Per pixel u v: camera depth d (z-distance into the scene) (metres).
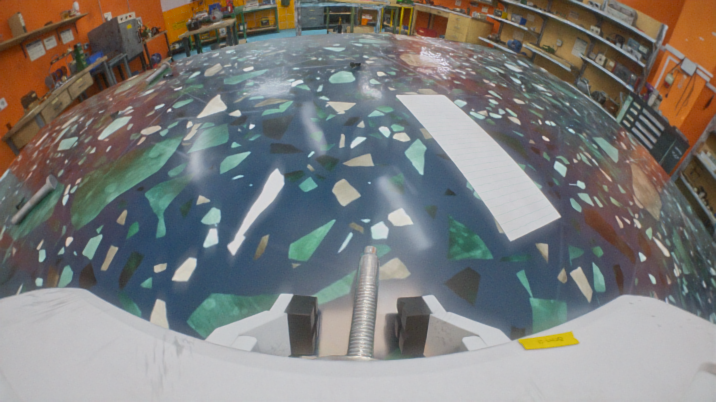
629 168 0.209
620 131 0.327
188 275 0.097
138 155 0.159
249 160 0.157
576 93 0.448
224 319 0.085
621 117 1.214
